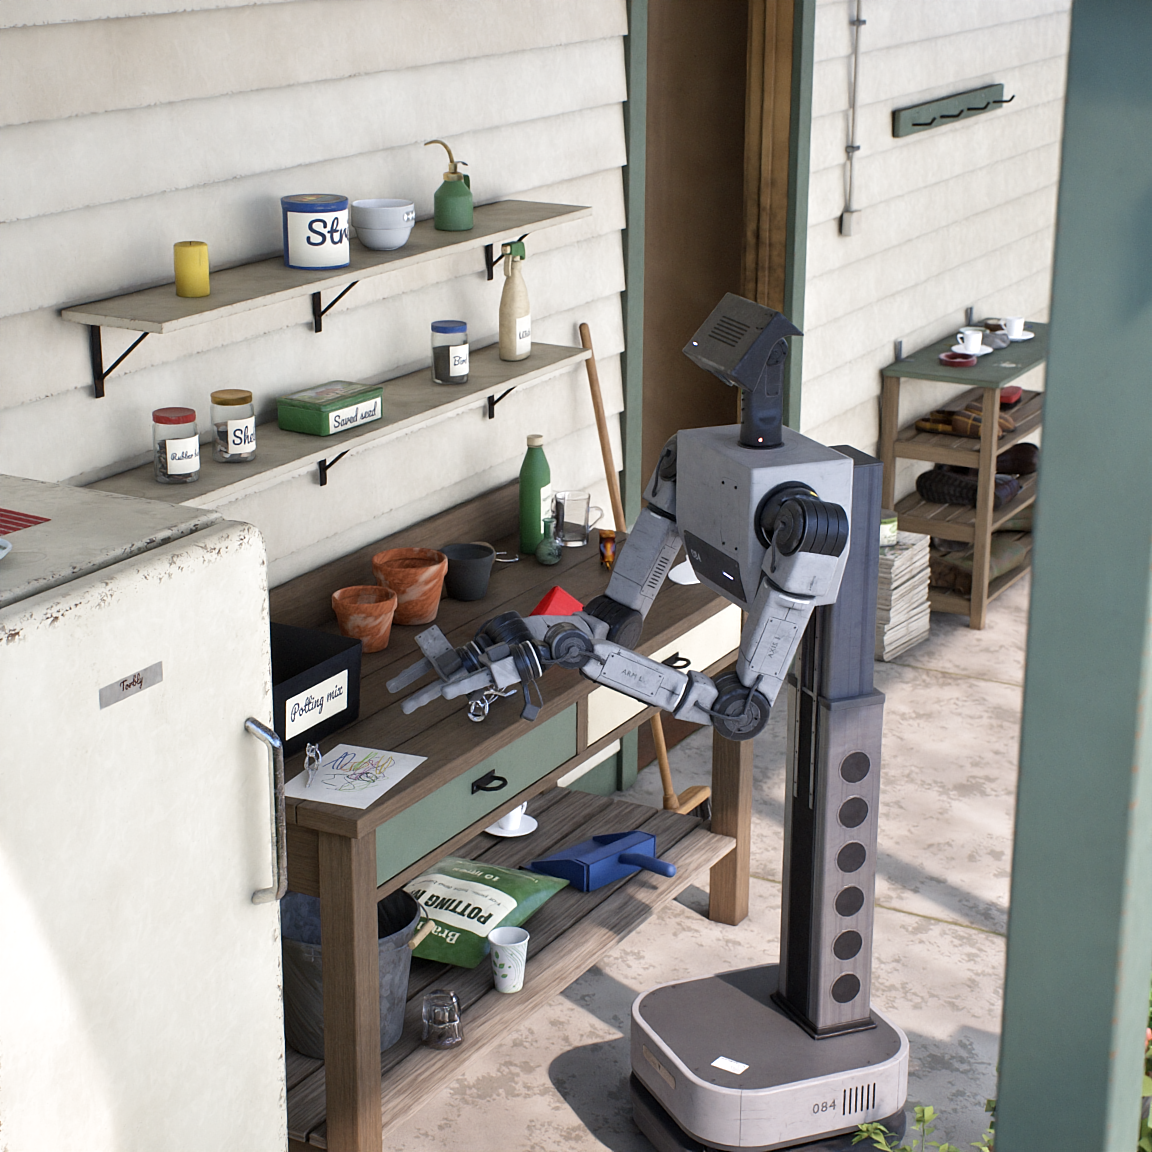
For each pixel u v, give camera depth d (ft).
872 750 13.644
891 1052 13.926
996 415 23.207
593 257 18.027
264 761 11.285
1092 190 5.131
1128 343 5.183
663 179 23.250
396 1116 13.470
